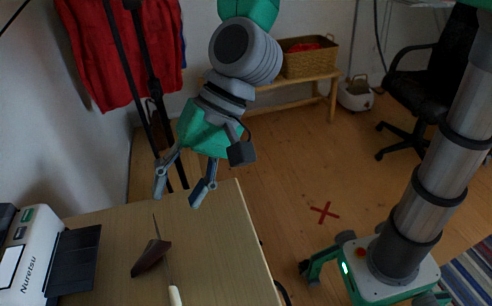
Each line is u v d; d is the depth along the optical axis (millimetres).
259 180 1762
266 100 2363
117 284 403
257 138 2093
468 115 446
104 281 407
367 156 1851
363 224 1441
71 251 401
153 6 1006
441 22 2338
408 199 644
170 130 826
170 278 391
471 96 429
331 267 1272
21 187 659
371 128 2090
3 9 689
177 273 416
